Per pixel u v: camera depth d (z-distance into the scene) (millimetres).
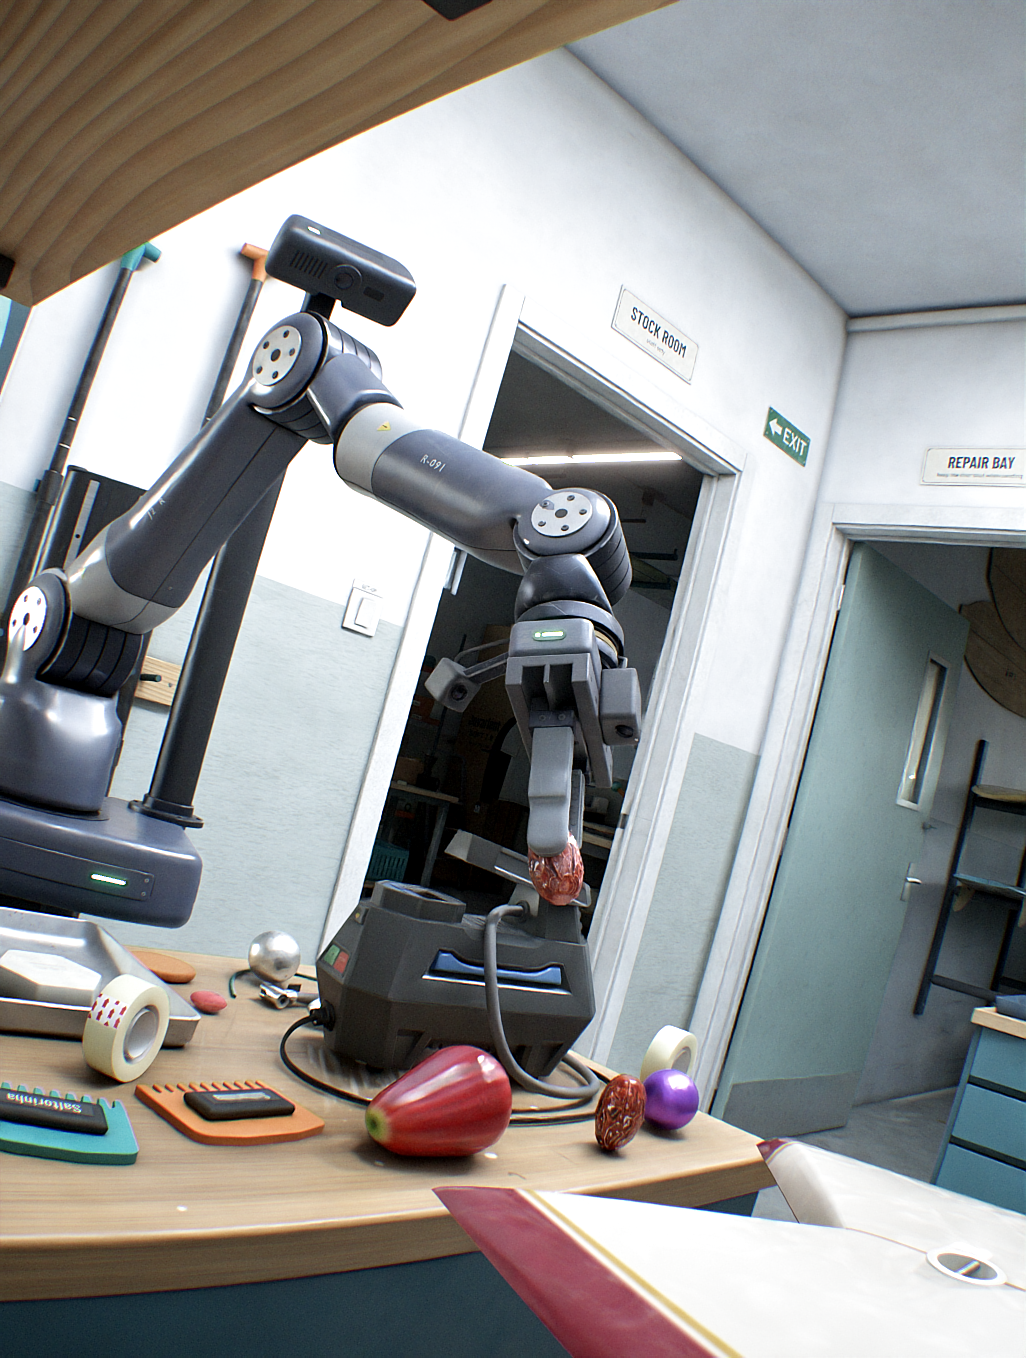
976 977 5067
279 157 419
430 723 8410
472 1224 343
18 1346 339
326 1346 443
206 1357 398
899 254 3059
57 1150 409
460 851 715
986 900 4465
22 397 1754
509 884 8903
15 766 942
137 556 933
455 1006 672
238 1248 402
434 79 340
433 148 2293
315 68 348
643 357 2840
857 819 3617
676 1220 356
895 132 2485
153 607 975
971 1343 276
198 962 821
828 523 3418
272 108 380
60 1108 435
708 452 3068
